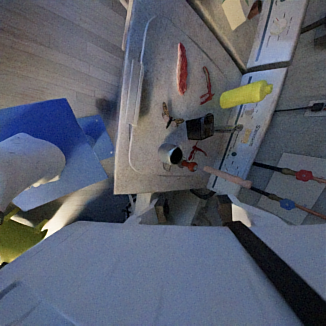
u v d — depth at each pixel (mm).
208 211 819
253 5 328
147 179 393
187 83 334
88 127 909
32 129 285
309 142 385
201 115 413
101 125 954
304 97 395
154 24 233
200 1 265
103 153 1046
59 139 326
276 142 481
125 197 1371
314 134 372
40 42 599
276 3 346
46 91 705
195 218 836
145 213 81
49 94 719
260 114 434
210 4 281
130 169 345
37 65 634
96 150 1005
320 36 315
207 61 342
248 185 359
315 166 360
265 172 517
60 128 318
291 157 422
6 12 475
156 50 257
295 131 423
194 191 723
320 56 342
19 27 525
